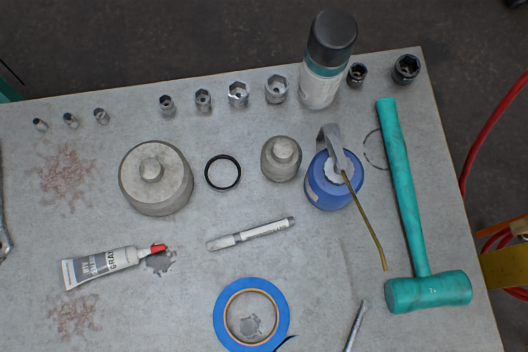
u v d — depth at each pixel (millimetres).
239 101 833
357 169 753
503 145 1781
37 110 856
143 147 777
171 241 803
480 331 779
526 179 1750
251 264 797
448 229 820
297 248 805
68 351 756
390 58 899
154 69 1824
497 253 1085
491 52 1878
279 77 845
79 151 839
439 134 863
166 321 771
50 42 1842
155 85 874
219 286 787
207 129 855
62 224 806
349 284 793
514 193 1736
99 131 849
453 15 1916
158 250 778
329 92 811
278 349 764
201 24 1878
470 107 1817
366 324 777
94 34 1855
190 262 795
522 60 1873
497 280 1103
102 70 1818
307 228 814
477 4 1931
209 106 854
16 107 856
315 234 812
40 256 792
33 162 832
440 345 772
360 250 807
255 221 815
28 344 757
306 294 787
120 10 1884
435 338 774
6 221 805
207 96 852
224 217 816
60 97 863
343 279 794
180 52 1845
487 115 1810
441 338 775
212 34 1868
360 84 879
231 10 1897
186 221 812
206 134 852
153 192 759
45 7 1879
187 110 863
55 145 840
